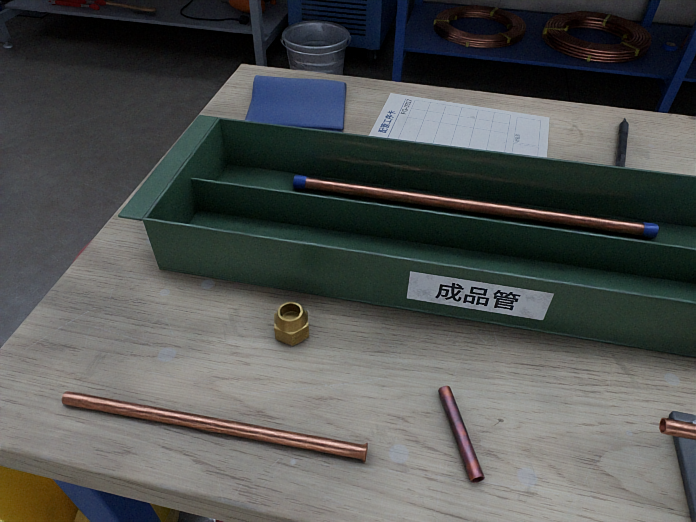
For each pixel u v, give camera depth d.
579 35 2.485
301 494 0.343
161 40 2.773
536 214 0.526
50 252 1.641
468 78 2.518
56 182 1.894
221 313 0.449
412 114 0.687
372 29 2.429
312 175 0.586
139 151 2.041
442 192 0.566
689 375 0.412
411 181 0.564
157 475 0.350
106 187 1.878
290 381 0.403
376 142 0.540
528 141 0.645
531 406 0.391
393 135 0.650
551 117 0.689
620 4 2.611
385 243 0.509
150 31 2.854
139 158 2.008
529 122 0.677
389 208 0.488
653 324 0.407
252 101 0.692
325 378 0.405
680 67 2.056
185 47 2.716
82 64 2.562
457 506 0.339
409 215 0.489
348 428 0.376
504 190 0.549
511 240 0.485
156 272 0.481
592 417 0.385
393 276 0.429
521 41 2.426
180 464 0.356
